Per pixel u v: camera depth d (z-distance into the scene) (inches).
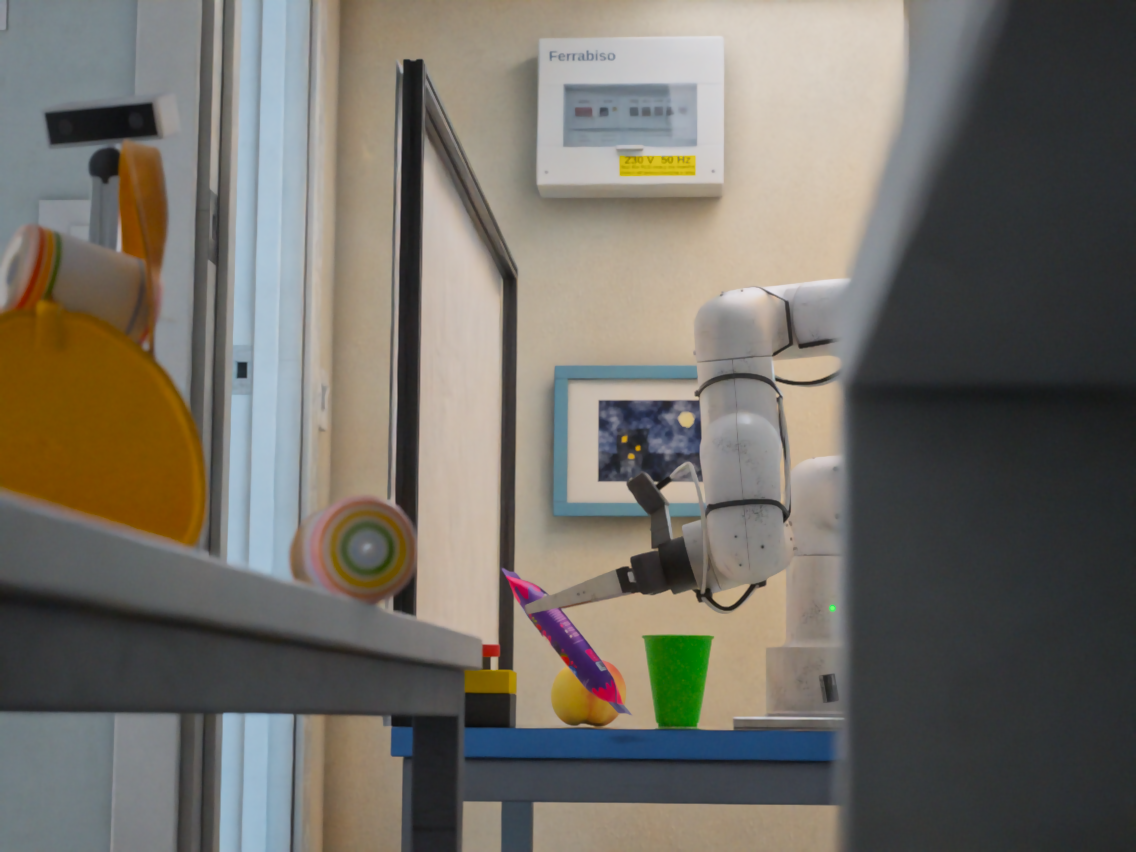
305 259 126.06
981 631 20.30
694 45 132.63
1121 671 20.19
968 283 15.60
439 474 100.61
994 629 20.30
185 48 88.23
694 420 132.52
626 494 132.28
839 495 20.72
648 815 130.89
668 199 135.06
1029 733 20.17
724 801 83.43
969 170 12.40
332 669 41.39
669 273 134.53
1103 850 20.01
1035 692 20.21
